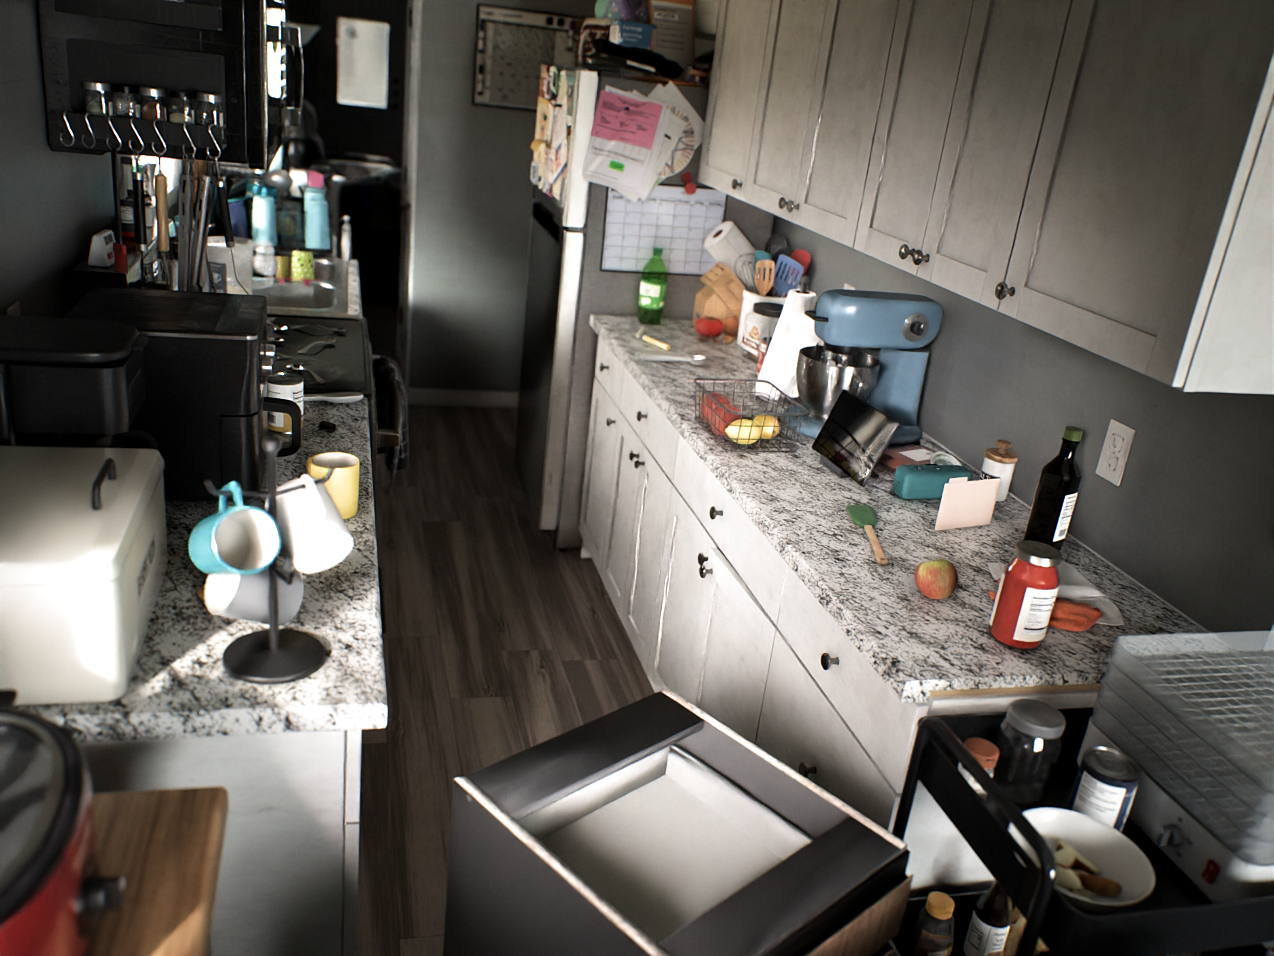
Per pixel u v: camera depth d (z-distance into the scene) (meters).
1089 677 1.678
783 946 1.213
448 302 5.251
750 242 3.682
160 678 1.380
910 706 1.643
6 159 1.925
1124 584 2.012
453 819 1.432
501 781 1.419
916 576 1.854
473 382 5.437
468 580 3.699
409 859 2.414
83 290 2.307
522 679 3.156
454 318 5.288
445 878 2.372
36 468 1.460
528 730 2.923
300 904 1.474
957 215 2.061
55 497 1.383
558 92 3.620
